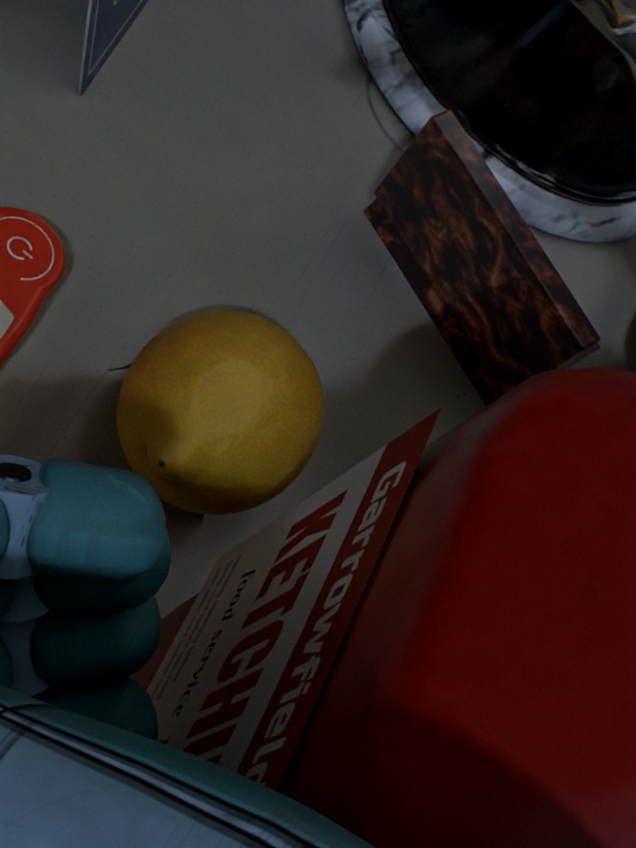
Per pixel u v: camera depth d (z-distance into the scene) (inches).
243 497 13.06
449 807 6.37
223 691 9.43
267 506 15.34
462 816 6.32
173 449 12.35
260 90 18.98
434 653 7.13
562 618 6.96
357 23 20.45
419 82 20.16
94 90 17.15
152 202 16.73
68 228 15.77
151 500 7.61
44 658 8.71
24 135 16.11
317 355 16.98
